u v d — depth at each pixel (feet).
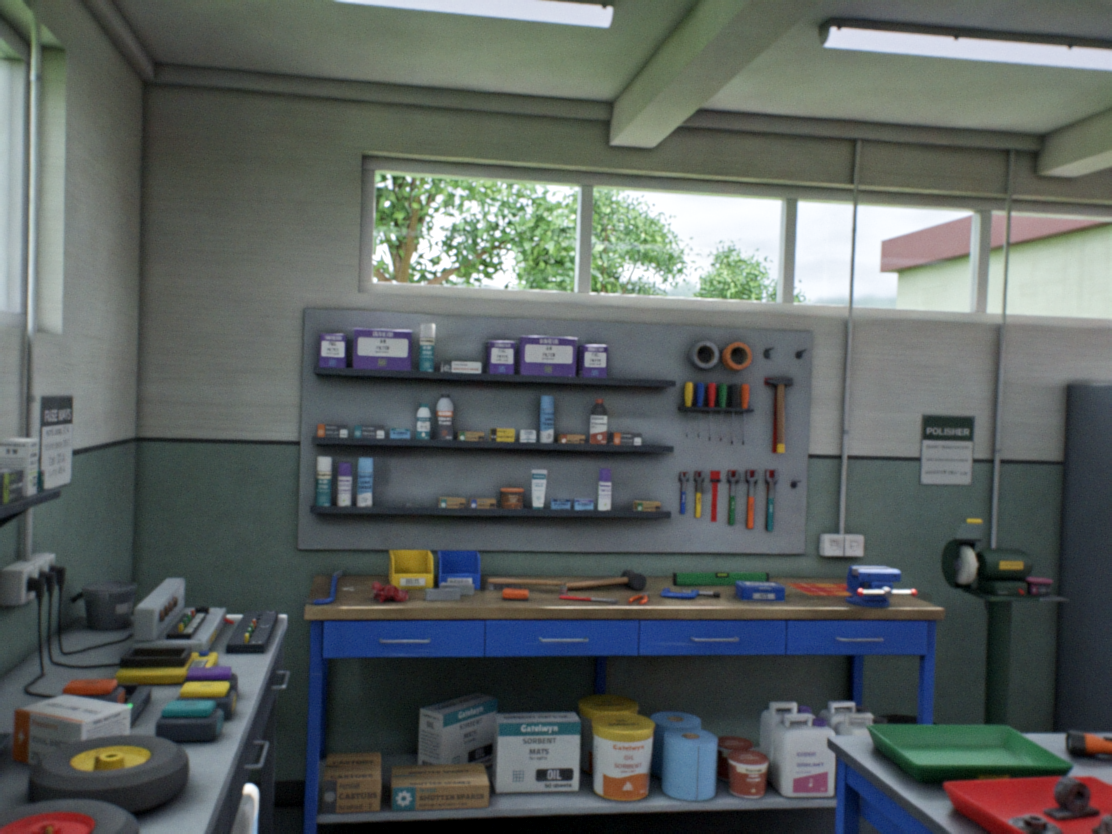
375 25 11.376
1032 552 15.344
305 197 13.532
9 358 8.623
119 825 5.267
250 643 9.603
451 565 13.657
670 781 12.692
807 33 11.176
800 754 12.778
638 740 12.471
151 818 5.949
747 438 14.521
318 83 13.375
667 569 14.456
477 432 13.529
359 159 13.630
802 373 14.626
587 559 14.267
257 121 13.411
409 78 13.248
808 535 14.778
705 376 14.398
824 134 14.506
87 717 6.678
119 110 12.007
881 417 14.912
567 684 14.270
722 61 10.498
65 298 10.108
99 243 11.279
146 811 6.005
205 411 13.403
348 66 12.856
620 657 14.381
